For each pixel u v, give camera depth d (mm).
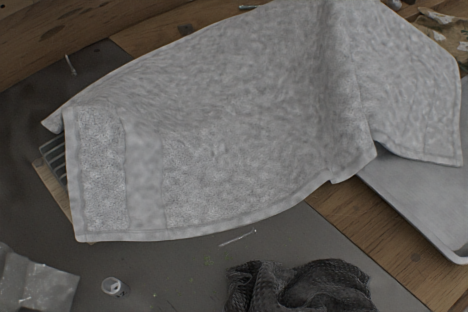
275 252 363
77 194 324
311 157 392
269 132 434
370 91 389
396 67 420
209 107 445
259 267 348
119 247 365
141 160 343
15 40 436
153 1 541
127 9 523
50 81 494
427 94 427
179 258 360
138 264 356
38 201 392
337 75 381
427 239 346
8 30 416
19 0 373
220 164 405
